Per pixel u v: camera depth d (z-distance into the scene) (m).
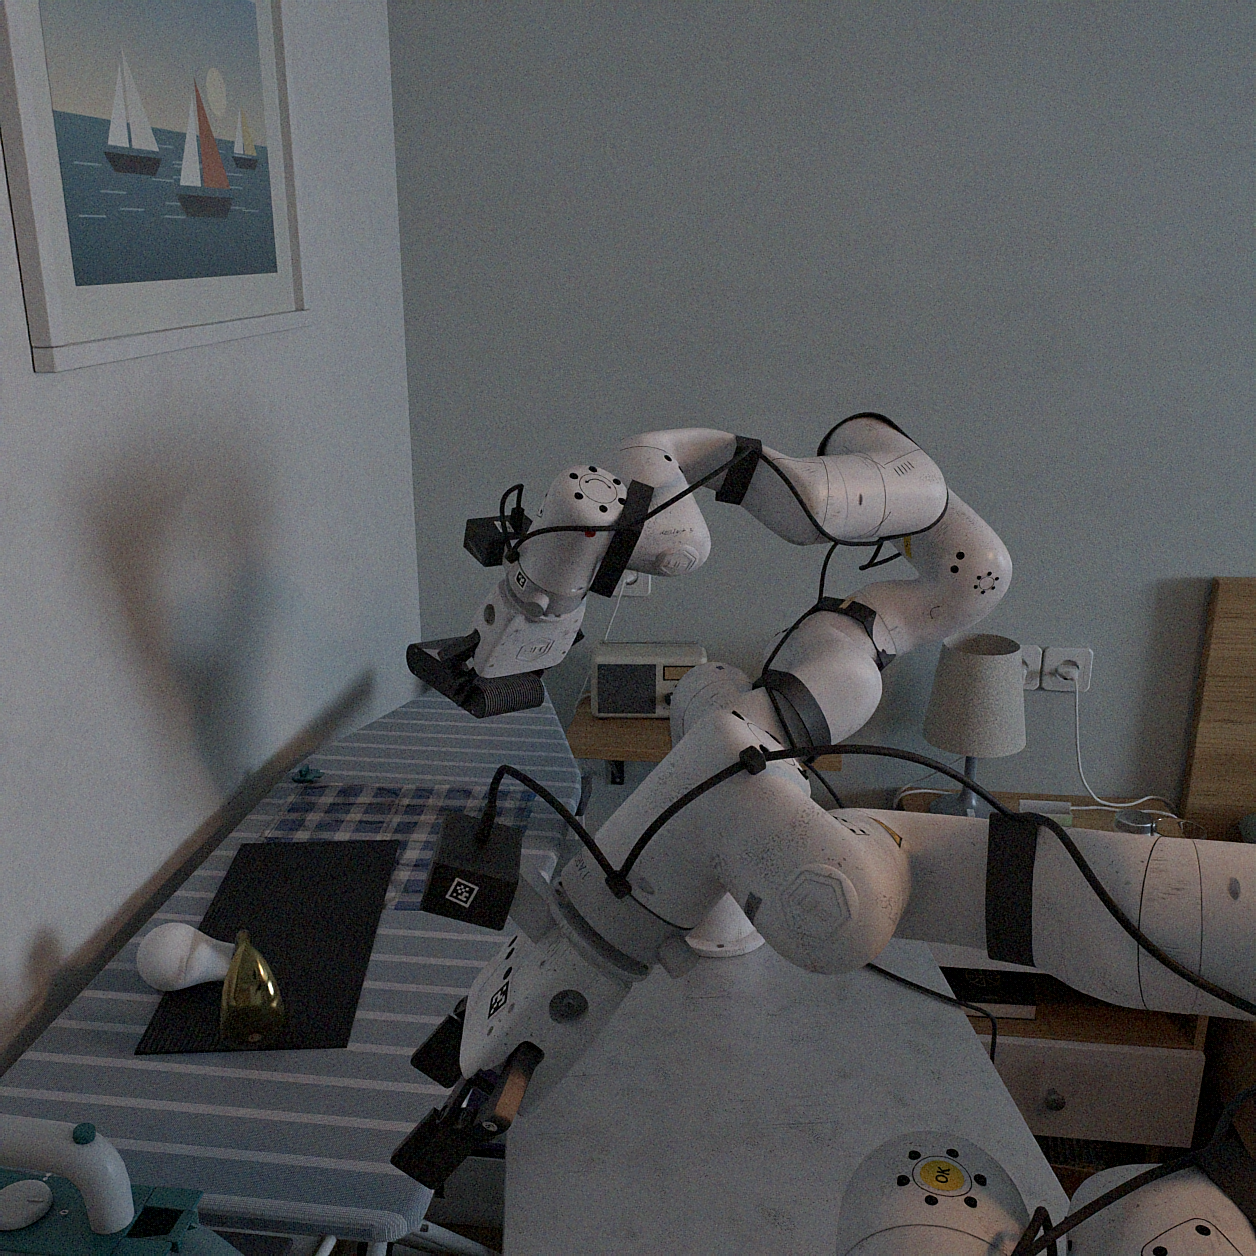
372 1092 0.988
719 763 0.645
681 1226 0.984
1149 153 1.927
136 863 1.310
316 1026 1.065
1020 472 2.097
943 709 2.060
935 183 1.980
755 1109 1.115
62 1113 0.965
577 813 1.598
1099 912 0.594
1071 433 2.067
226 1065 1.021
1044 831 0.665
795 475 1.152
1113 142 1.929
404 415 2.179
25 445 1.091
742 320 2.082
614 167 2.036
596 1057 1.187
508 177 2.062
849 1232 0.601
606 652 2.154
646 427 2.157
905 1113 1.110
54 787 1.155
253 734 1.593
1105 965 0.590
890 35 1.925
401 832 1.419
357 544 1.960
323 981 1.130
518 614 1.150
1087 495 2.093
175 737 1.385
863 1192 0.616
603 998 0.658
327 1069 1.015
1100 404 2.047
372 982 1.134
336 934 1.206
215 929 1.215
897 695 2.242
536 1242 0.969
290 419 1.676
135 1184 0.811
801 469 1.154
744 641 2.249
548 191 2.061
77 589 1.181
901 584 1.304
